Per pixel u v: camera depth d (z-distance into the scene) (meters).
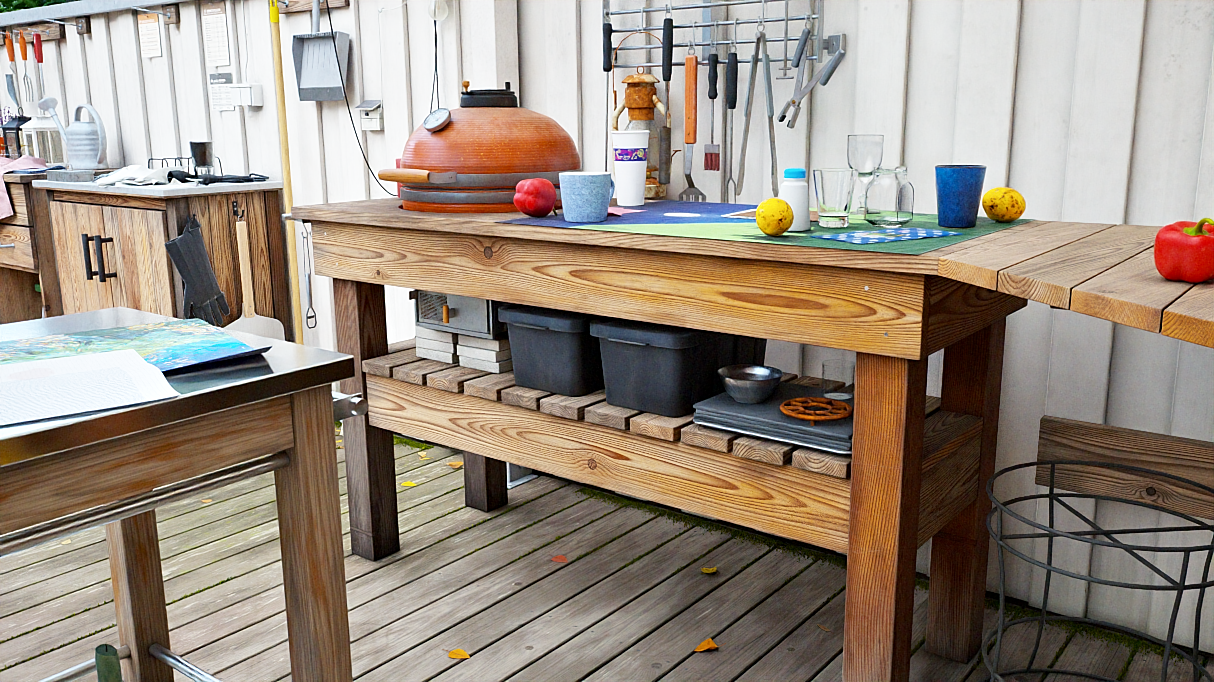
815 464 1.757
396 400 2.449
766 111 2.492
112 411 1.003
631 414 2.017
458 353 2.409
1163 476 1.866
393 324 3.543
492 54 2.879
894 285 1.581
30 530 0.997
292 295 3.856
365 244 2.352
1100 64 2.023
